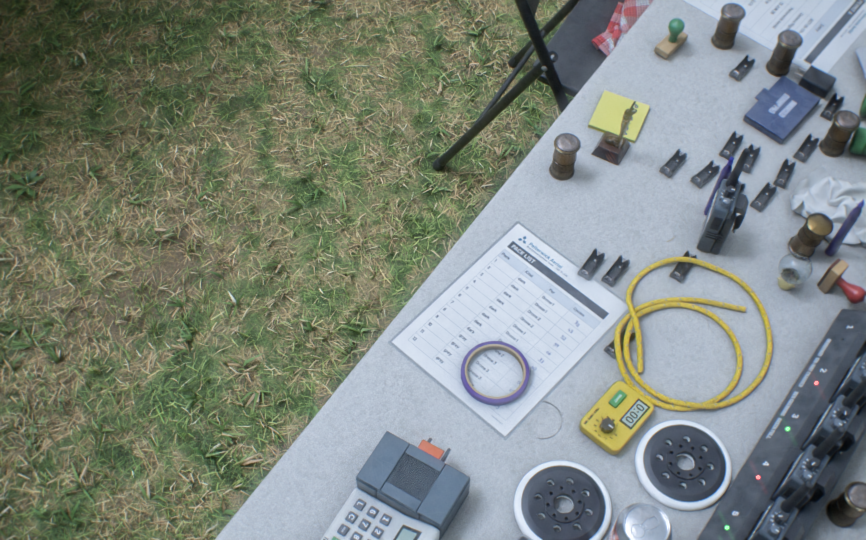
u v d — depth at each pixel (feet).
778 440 4.647
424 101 8.774
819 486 4.278
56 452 7.249
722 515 4.506
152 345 7.652
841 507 4.516
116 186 8.310
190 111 8.679
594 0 7.362
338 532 4.458
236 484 7.118
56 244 8.046
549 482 4.691
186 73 8.870
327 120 8.661
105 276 7.920
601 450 4.768
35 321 7.728
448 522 4.508
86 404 7.372
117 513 7.053
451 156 8.186
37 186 8.297
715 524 4.490
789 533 4.166
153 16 9.168
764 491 4.492
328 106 8.730
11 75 8.825
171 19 9.144
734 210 4.998
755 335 5.063
